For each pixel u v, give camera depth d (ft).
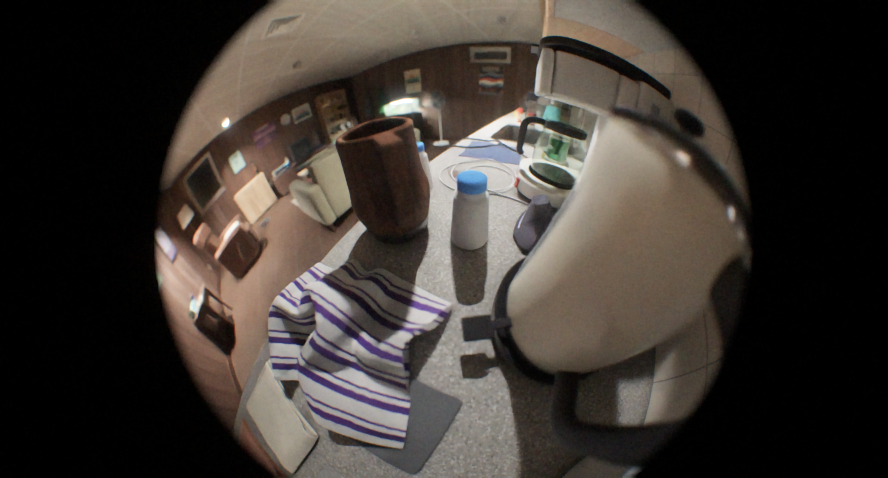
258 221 6.448
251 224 6.352
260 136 4.999
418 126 10.750
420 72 8.094
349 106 11.013
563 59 0.382
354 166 0.539
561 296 0.269
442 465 0.201
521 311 0.417
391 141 0.423
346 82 9.178
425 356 0.515
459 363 0.497
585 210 0.221
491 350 0.524
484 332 0.459
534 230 0.815
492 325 0.474
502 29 3.423
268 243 4.988
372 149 0.498
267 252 4.607
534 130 3.012
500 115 8.802
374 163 0.539
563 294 0.264
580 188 0.248
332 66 4.957
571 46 0.305
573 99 0.520
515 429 0.297
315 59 3.047
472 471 0.177
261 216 6.646
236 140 3.216
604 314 0.177
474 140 2.114
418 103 9.898
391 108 9.717
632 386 0.250
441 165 1.529
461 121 10.147
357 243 0.894
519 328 0.421
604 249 0.178
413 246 0.870
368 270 0.771
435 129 11.340
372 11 1.424
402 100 9.442
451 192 1.197
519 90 7.089
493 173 1.396
